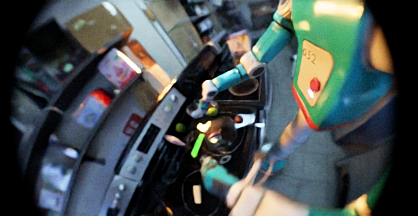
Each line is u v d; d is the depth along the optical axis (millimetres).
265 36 196
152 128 551
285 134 331
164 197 406
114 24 412
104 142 720
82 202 348
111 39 438
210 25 1638
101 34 363
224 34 1156
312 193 441
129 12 677
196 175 421
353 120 65
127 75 650
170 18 1103
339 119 80
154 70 946
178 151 575
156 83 1234
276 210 50
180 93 718
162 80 1055
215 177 138
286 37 156
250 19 4039
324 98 92
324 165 504
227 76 330
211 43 940
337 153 452
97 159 632
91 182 518
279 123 1096
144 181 519
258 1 2853
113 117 811
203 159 183
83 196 386
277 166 736
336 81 60
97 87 639
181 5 1153
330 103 81
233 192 103
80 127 511
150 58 851
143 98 807
